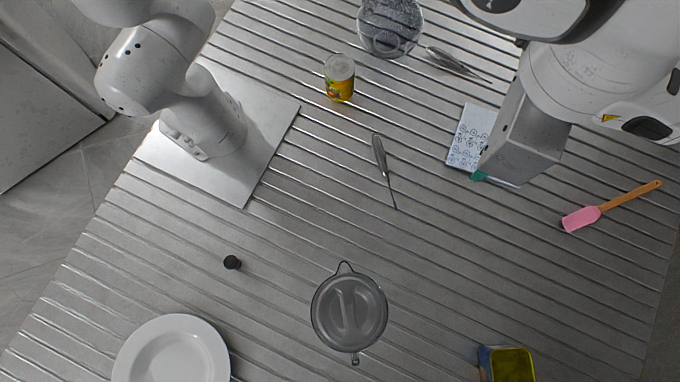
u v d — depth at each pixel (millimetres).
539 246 923
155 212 932
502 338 869
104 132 1741
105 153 1716
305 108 1007
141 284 890
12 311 1543
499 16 225
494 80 1034
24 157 1561
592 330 876
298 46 1053
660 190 967
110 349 853
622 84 246
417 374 848
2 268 1585
